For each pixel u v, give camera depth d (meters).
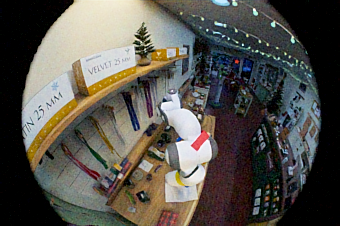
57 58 0.156
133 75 0.419
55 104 0.143
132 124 0.724
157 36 0.753
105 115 0.511
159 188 0.805
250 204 0.972
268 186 0.837
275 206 0.369
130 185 0.726
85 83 0.236
